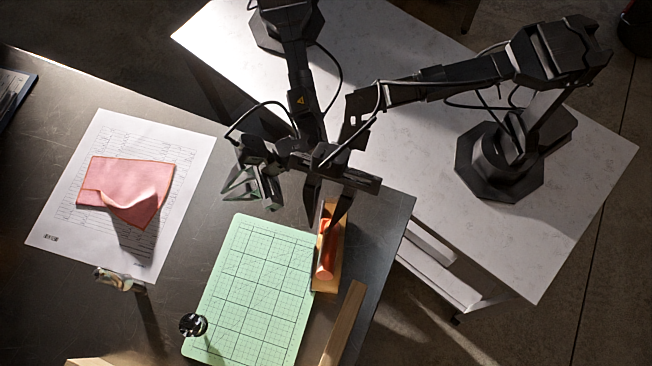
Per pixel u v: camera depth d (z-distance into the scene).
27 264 0.935
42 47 2.179
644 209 1.702
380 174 1.046
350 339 0.840
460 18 2.097
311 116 0.797
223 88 2.027
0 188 1.006
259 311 0.868
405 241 1.488
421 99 0.652
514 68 0.634
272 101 0.728
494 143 0.970
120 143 1.032
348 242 0.911
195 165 0.999
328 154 0.589
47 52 2.166
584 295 1.602
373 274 0.884
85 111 1.072
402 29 1.203
